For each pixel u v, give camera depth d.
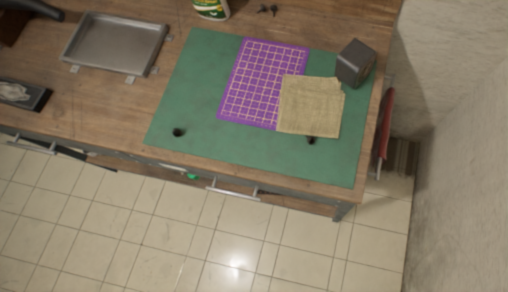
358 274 1.410
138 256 1.440
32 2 0.685
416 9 0.777
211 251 1.445
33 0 0.686
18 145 0.809
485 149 0.878
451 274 0.922
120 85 0.764
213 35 0.805
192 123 0.726
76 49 0.794
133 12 0.836
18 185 1.551
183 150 0.705
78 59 0.765
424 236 1.228
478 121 0.962
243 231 1.473
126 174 1.566
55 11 0.708
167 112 0.735
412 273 1.276
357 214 1.496
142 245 1.455
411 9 0.781
